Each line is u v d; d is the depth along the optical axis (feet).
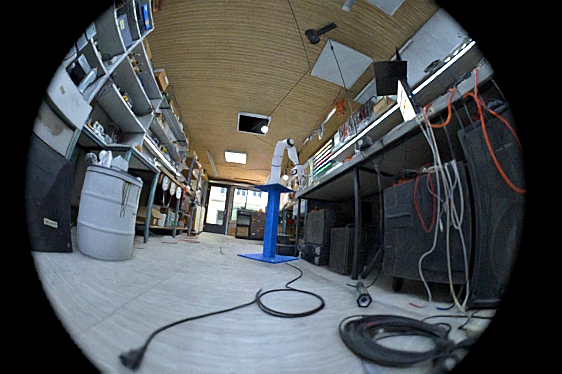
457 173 1.049
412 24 2.084
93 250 1.470
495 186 0.572
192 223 13.966
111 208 1.856
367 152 2.914
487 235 0.586
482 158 0.743
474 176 0.869
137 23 1.699
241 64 5.765
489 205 0.674
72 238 1.563
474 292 0.573
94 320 0.405
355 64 4.918
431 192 1.423
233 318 1.304
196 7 2.666
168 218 7.516
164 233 9.005
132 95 3.965
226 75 6.362
